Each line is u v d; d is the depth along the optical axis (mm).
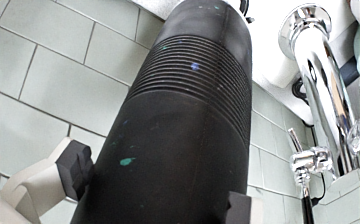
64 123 359
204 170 109
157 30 588
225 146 124
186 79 139
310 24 384
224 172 116
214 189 107
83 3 471
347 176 278
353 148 273
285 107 910
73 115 374
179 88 134
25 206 80
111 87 443
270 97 845
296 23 402
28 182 86
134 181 99
